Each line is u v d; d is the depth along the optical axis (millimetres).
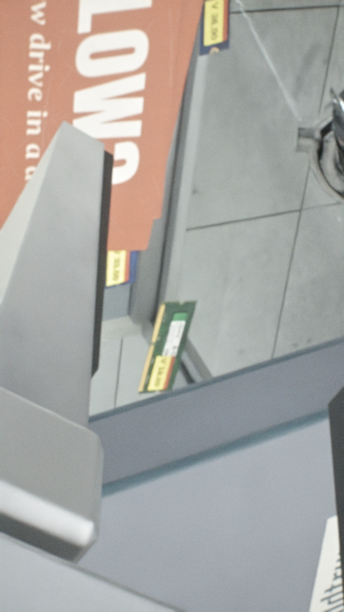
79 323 124
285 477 441
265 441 424
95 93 345
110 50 340
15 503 102
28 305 121
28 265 125
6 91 331
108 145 357
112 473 403
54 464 106
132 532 415
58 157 139
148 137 363
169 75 355
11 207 352
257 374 447
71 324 124
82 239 133
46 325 121
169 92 358
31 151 345
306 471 445
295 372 449
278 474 438
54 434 108
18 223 139
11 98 333
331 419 174
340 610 511
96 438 111
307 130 399
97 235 135
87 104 346
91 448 110
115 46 340
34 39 326
